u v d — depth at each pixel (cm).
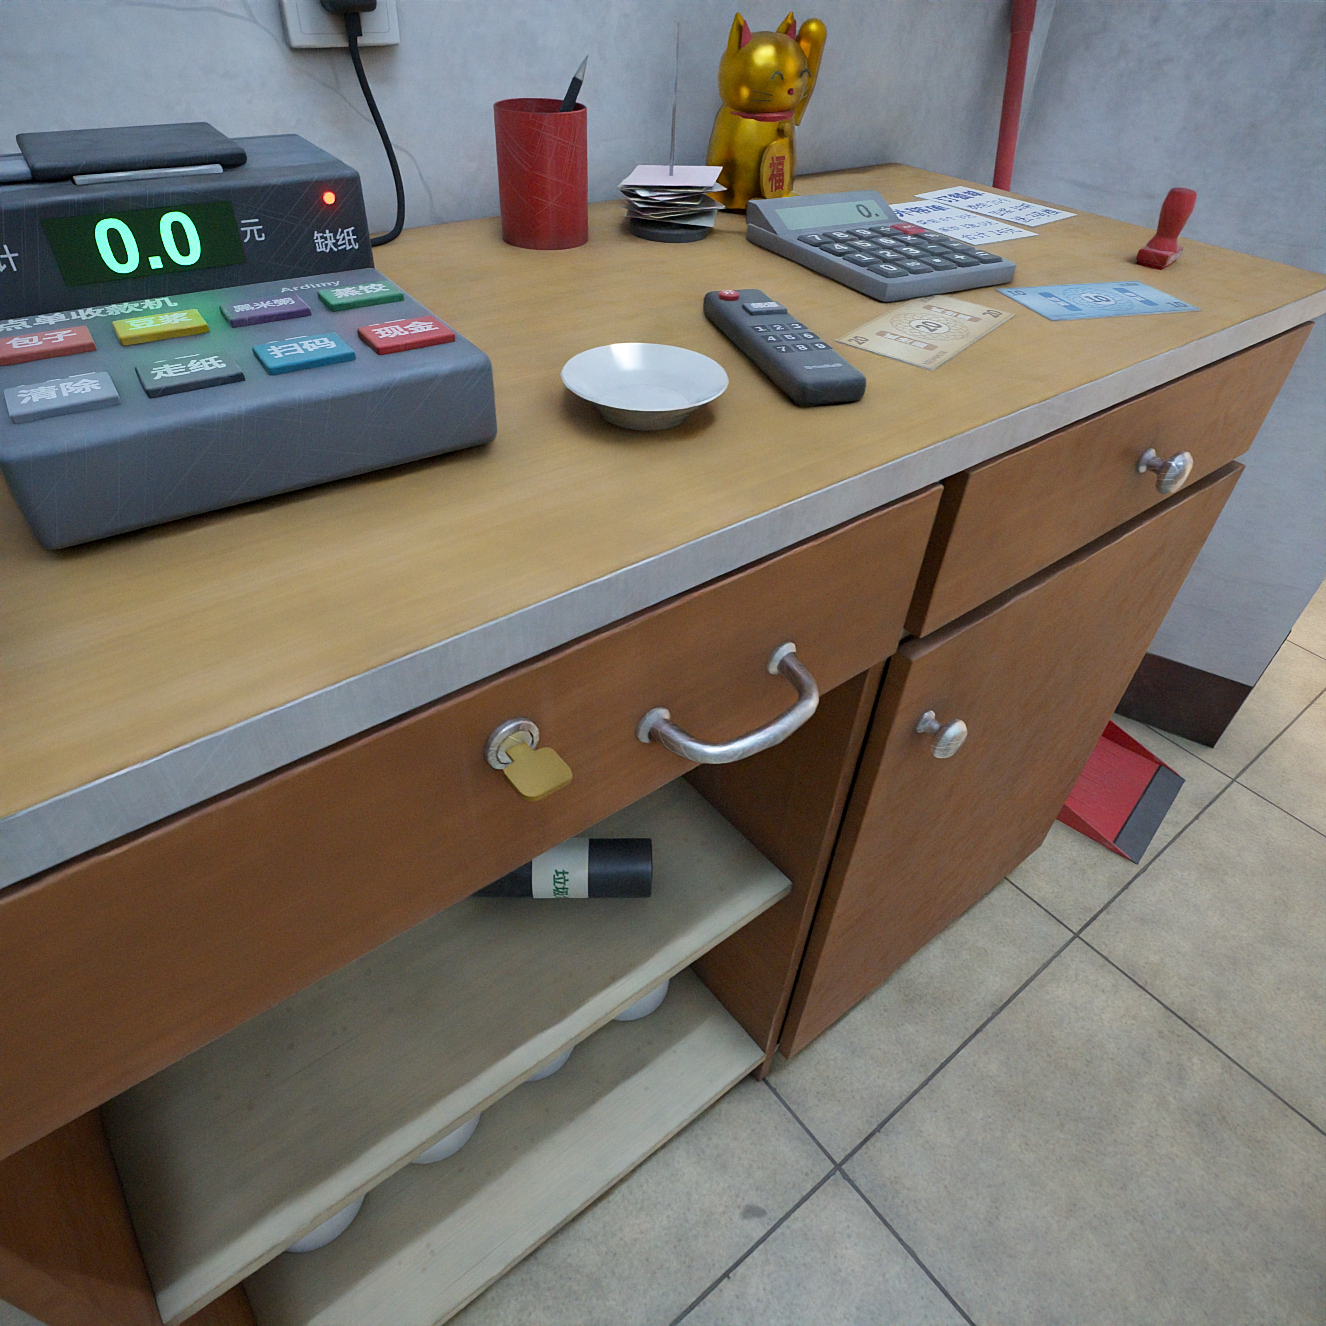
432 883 39.1
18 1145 31.9
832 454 44.3
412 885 38.3
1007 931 122.2
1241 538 130.7
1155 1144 101.0
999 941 120.9
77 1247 45.3
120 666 29.8
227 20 58.0
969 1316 87.4
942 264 65.1
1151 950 120.8
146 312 41.7
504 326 56.0
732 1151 98.5
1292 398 117.4
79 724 27.6
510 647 34.2
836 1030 110.0
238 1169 59.4
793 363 48.9
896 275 62.9
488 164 74.4
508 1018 68.6
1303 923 125.2
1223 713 147.6
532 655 35.2
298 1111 62.5
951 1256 91.4
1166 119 107.6
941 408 49.3
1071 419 54.8
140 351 38.1
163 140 45.2
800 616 46.6
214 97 59.9
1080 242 79.1
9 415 32.3
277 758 29.9
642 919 76.0
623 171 82.7
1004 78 108.4
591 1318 86.0
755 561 42.0
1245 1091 106.2
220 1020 35.2
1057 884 128.7
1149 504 73.0
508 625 33.4
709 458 43.3
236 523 36.9
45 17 52.4
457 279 62.7
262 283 45.5
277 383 36.1
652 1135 92.2
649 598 37.9
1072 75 109.9
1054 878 129.5
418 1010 68.7
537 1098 94.5
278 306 41.9
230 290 44.5
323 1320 78.5
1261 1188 97.7
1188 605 140.4
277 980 36.0
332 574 34.4
